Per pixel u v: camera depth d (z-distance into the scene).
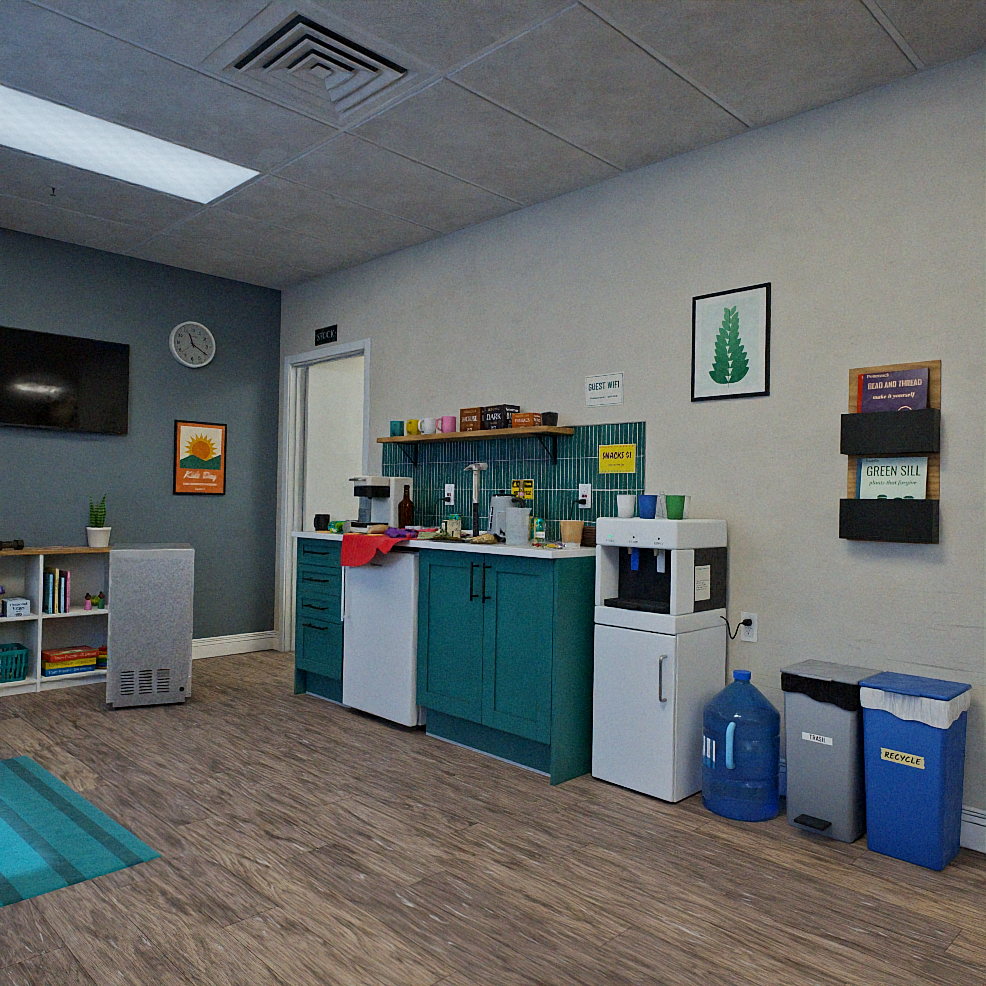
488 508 4.154
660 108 2.973
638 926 2.041
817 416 2.930
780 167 3.052
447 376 4.405
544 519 3.875
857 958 1.914
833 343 2.894
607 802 2.884
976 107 2.581
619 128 3.137
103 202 4.038
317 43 2.622
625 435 3.541
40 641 4.332
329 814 2.726
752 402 3.114
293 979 1.788
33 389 4.515
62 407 4.623
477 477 3.746
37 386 4.530
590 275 3.702
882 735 2.487
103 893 2.157
